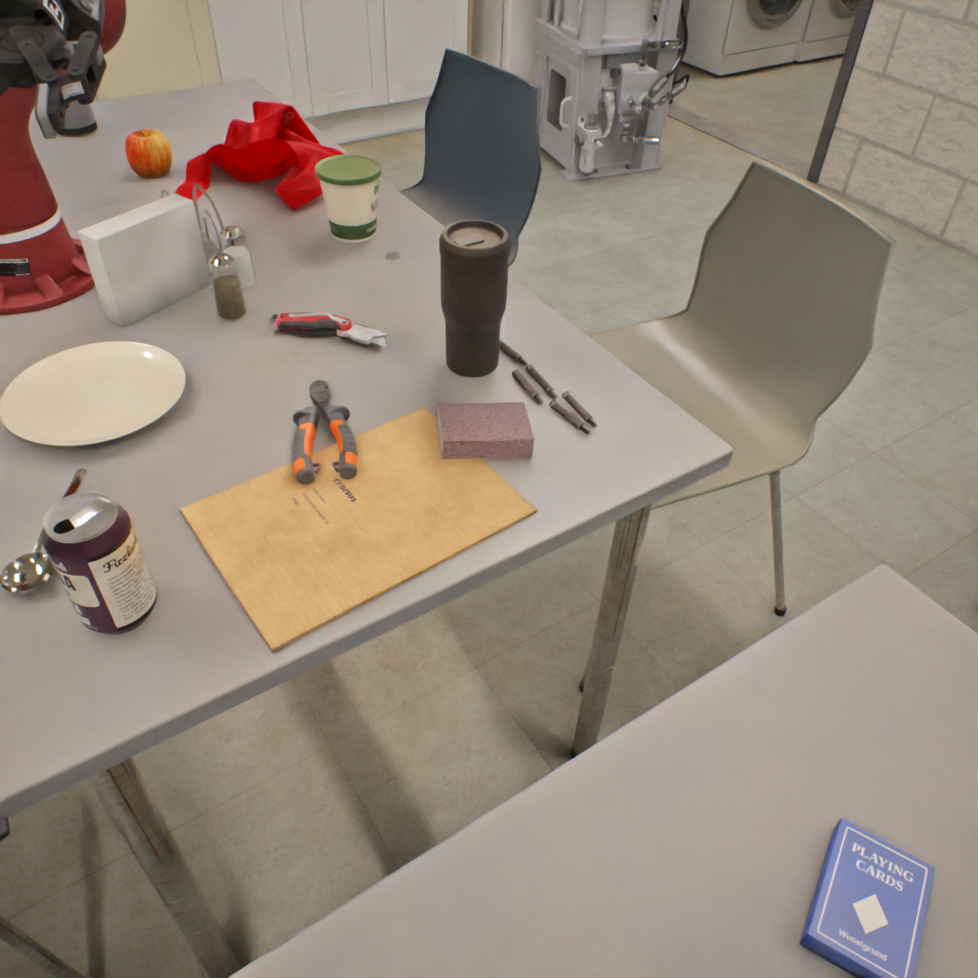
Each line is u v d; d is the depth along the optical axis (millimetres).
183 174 1431
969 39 2716
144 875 1255
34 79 622
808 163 3542
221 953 1054
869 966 520
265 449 896
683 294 2652
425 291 1164
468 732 1456
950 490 1990
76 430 897
